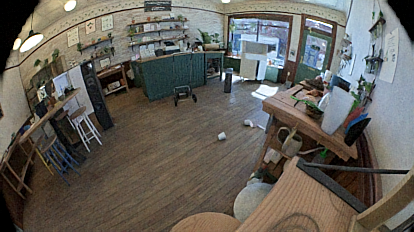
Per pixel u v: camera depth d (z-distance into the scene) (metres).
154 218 0.834
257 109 2.246
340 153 0.341
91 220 0.645
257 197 0.615
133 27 2.337
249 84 3.423
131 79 3.063
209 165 1.295
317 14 1.625
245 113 2.114
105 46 2.040
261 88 3.219
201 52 2.567
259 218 0.108
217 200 1.003
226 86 2.692
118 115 2.086
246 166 1.286
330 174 0.536
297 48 2.822
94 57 1.950
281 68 3.527
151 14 2.399
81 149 1.329
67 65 1.474
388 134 0.127
